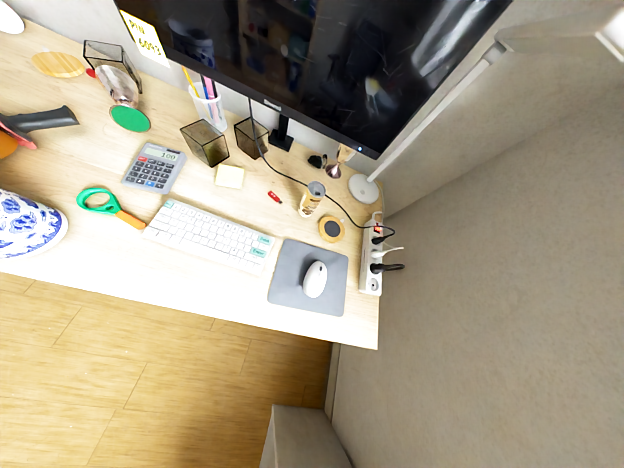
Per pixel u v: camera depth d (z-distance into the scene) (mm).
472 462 350
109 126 402
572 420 263
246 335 924
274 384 886
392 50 208
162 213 354
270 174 511
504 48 272
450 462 382
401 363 581
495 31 303
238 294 365
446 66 210
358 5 183
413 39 196
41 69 386
